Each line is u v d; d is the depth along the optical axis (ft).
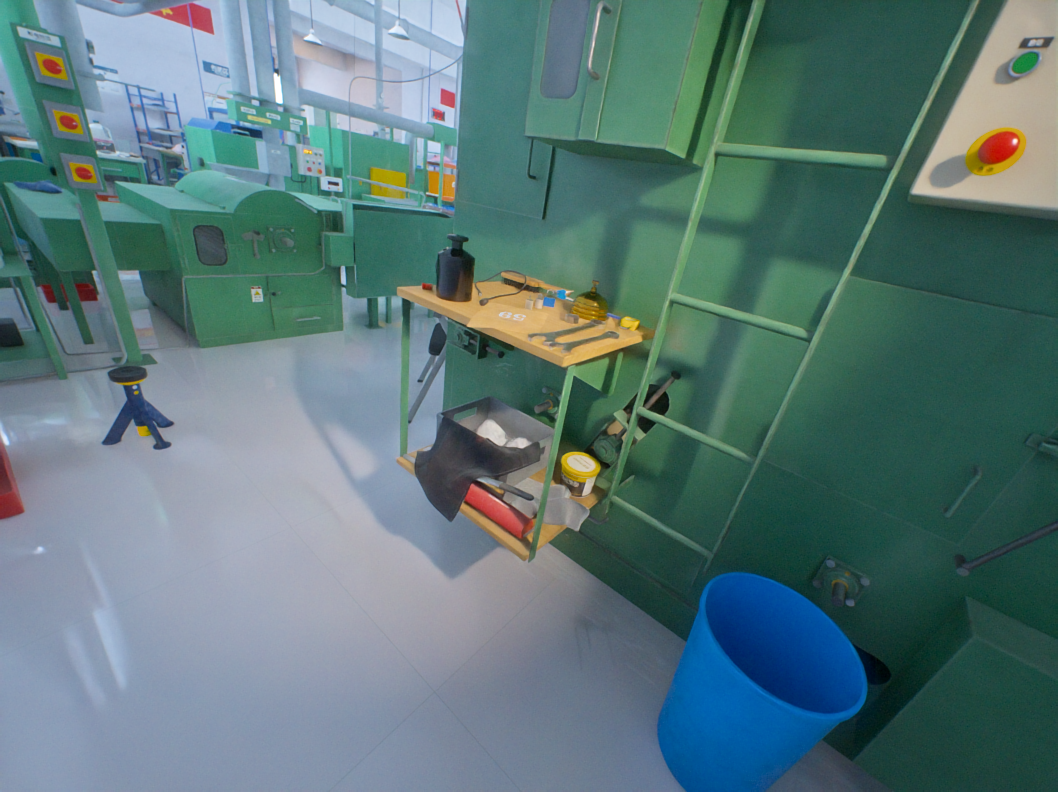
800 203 2.859
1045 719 2.456
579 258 4.013
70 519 4.562
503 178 4.271
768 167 2.916
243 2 29.445
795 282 2.994
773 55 2.745
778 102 2.792
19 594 3.791
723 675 2.720
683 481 3.952
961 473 2.685
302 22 32.136
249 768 2.989
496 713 3.547
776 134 2.842
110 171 14.560
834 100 2.621
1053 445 2.345
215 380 7.618
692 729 3.059
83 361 7.470
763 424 3.378
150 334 8.850
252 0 12.580
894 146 2.512
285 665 3.615
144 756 2.959
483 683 3.742
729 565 3.887
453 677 3.746
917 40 2.350
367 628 4.014
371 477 5.951
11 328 6.608
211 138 14.648
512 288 4.091
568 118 2.964
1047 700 2.428
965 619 2.721
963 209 2.408
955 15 2.247
